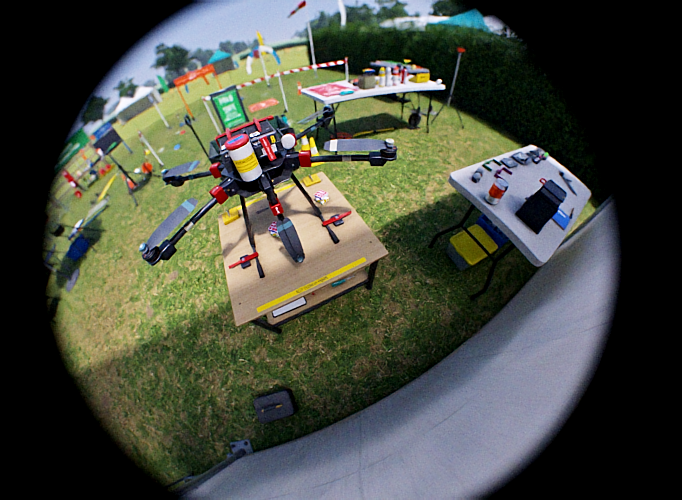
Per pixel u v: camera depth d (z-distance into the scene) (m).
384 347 1.120
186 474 0.701
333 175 2.060
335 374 1.068
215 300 1.399
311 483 0.352
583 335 0.242
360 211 1.733
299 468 0.469
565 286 0.527
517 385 0.313
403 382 0.999
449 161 2.077
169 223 0.486
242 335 1.240
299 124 2.994
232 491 0.372
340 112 3.151
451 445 0.276
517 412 0.233
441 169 1.993
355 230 0.997
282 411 0.900
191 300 1.415
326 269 0.894
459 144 2.305
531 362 0.344
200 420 0.927
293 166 0.663
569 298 0.428
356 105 3.329
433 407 0.508
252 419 0.943
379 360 1.086
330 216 1.065
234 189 0.625
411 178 1.913
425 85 1.842
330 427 0.843
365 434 0.569
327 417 0.936
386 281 1.357
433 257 1.416
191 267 1.596
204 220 1.916
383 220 1.654
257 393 1.031
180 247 1.750
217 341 1.224
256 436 0.885
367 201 1.794
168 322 1.321
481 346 0.757
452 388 0.555
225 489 0.390
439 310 1.190
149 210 2.243
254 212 1.151
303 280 0.875
